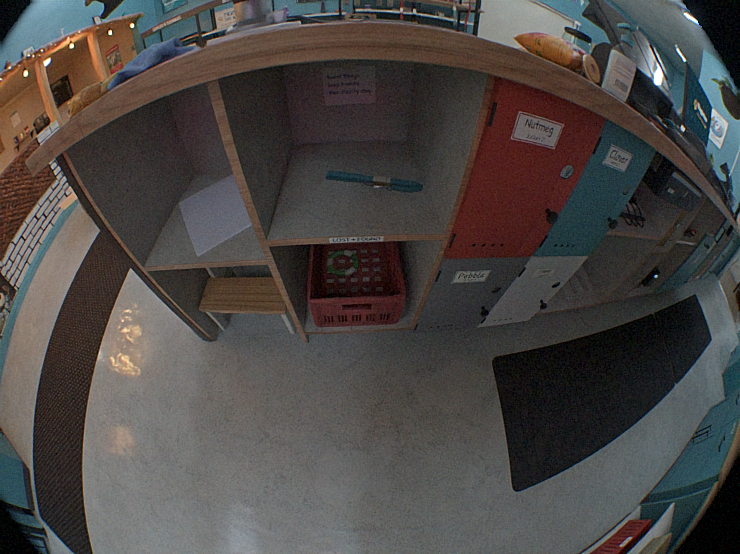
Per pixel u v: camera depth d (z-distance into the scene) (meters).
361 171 0.666
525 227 0.486
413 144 0.709
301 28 0.184
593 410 0.701
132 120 0.435
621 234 0.520
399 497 0.629
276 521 0.565
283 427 0.775
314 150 0.746
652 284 0.955
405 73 0.598
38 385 0.633
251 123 0.400
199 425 0.748
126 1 1.118
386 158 0.711
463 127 0.377
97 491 0.437
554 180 0.382
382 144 0.767
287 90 0.625
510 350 0.925
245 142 0.383
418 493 0.633
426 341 0.967
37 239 1.198
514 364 0.878
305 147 0.761
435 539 0.519
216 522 0.527
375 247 1.102
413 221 0.548
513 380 0.839
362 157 0.713
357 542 0.529
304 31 0.187
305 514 0.590
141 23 1.725
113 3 0.149
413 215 0.560
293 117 0.699
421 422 0.785
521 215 0.458
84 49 1.610
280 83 0.560
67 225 1.561
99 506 0.388
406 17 2.752
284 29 0.182
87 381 0.757
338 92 0.644
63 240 1.420
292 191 0.617
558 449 0.642
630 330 0.896
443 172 0.500
